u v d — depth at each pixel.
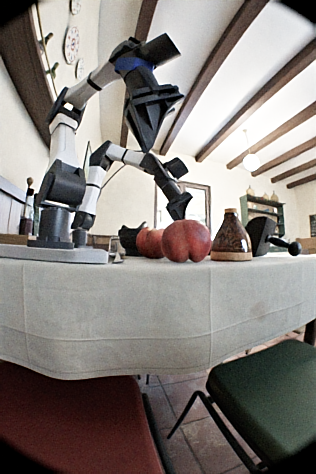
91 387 0.260
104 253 0.220
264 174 4.399
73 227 0.634
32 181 0.531
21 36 0.175
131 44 0.207
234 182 4.162
